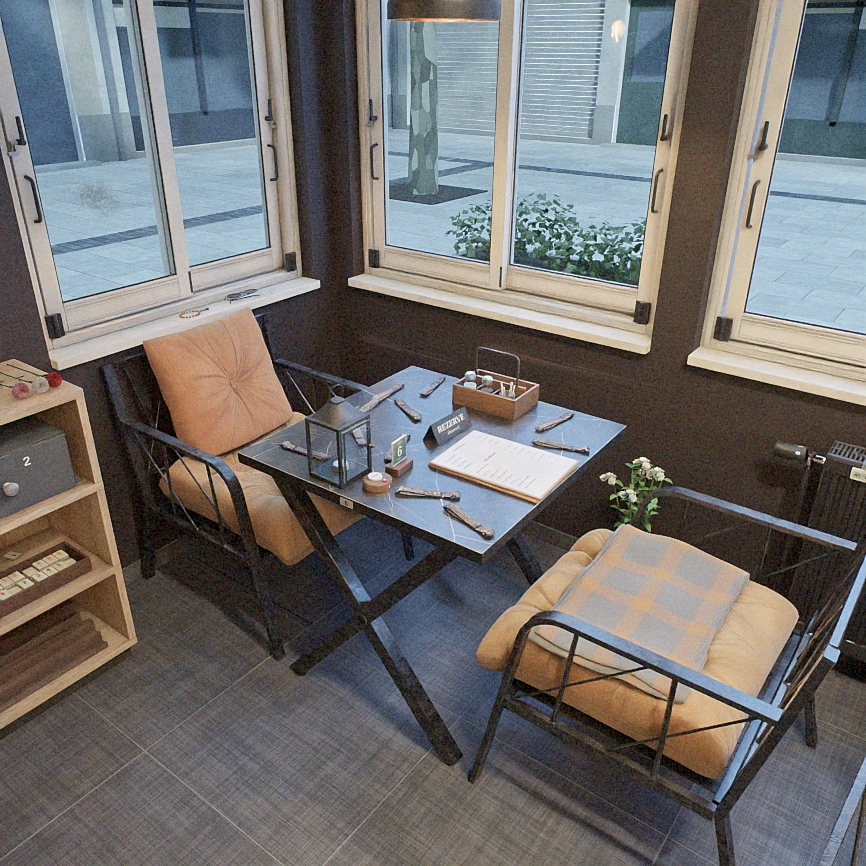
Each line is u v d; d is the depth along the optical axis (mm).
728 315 2267
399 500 1785
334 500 1827
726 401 2296
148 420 2493
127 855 1788
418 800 1921
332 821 1868
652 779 1588
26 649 2243
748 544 2421
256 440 2599
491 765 2016
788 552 2254
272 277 2901
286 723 2137
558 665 1710
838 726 2137
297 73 2680
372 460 1956
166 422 2625
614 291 2503
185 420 2422
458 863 1774
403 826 1857
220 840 1822
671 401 2404
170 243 2529
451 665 2339
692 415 2378
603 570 1955
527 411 2222
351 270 3027
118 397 2393
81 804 1907
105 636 2327
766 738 1375
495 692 2243
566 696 1724
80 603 2447
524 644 1702
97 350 2306
